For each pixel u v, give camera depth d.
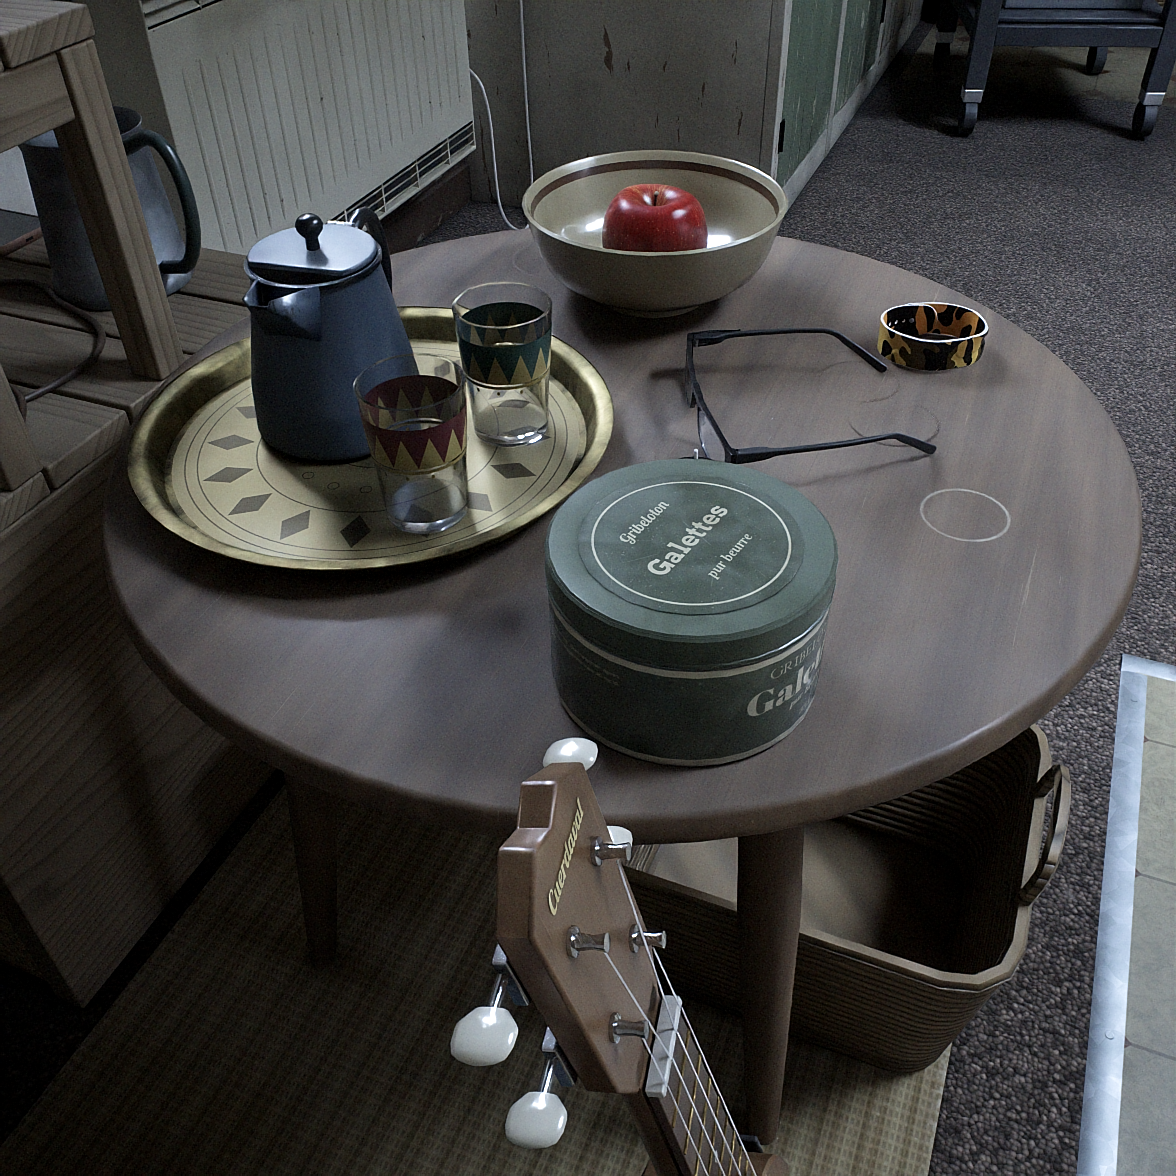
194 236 0.851
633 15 1.799
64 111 0.679
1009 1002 0.887
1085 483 0.643
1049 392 0.718
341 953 0.925
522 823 0.321
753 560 0.474
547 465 0.661
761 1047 0.731
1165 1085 0.834
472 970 0.911
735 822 0.476
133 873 0.913
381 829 1.018
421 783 0.487
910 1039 0.785
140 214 0.750
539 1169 0.793
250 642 0.556
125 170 0.729
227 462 0.670
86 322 0.880
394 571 0.589
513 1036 0.297
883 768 0.489
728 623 0.445
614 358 0.761
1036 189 2.111
